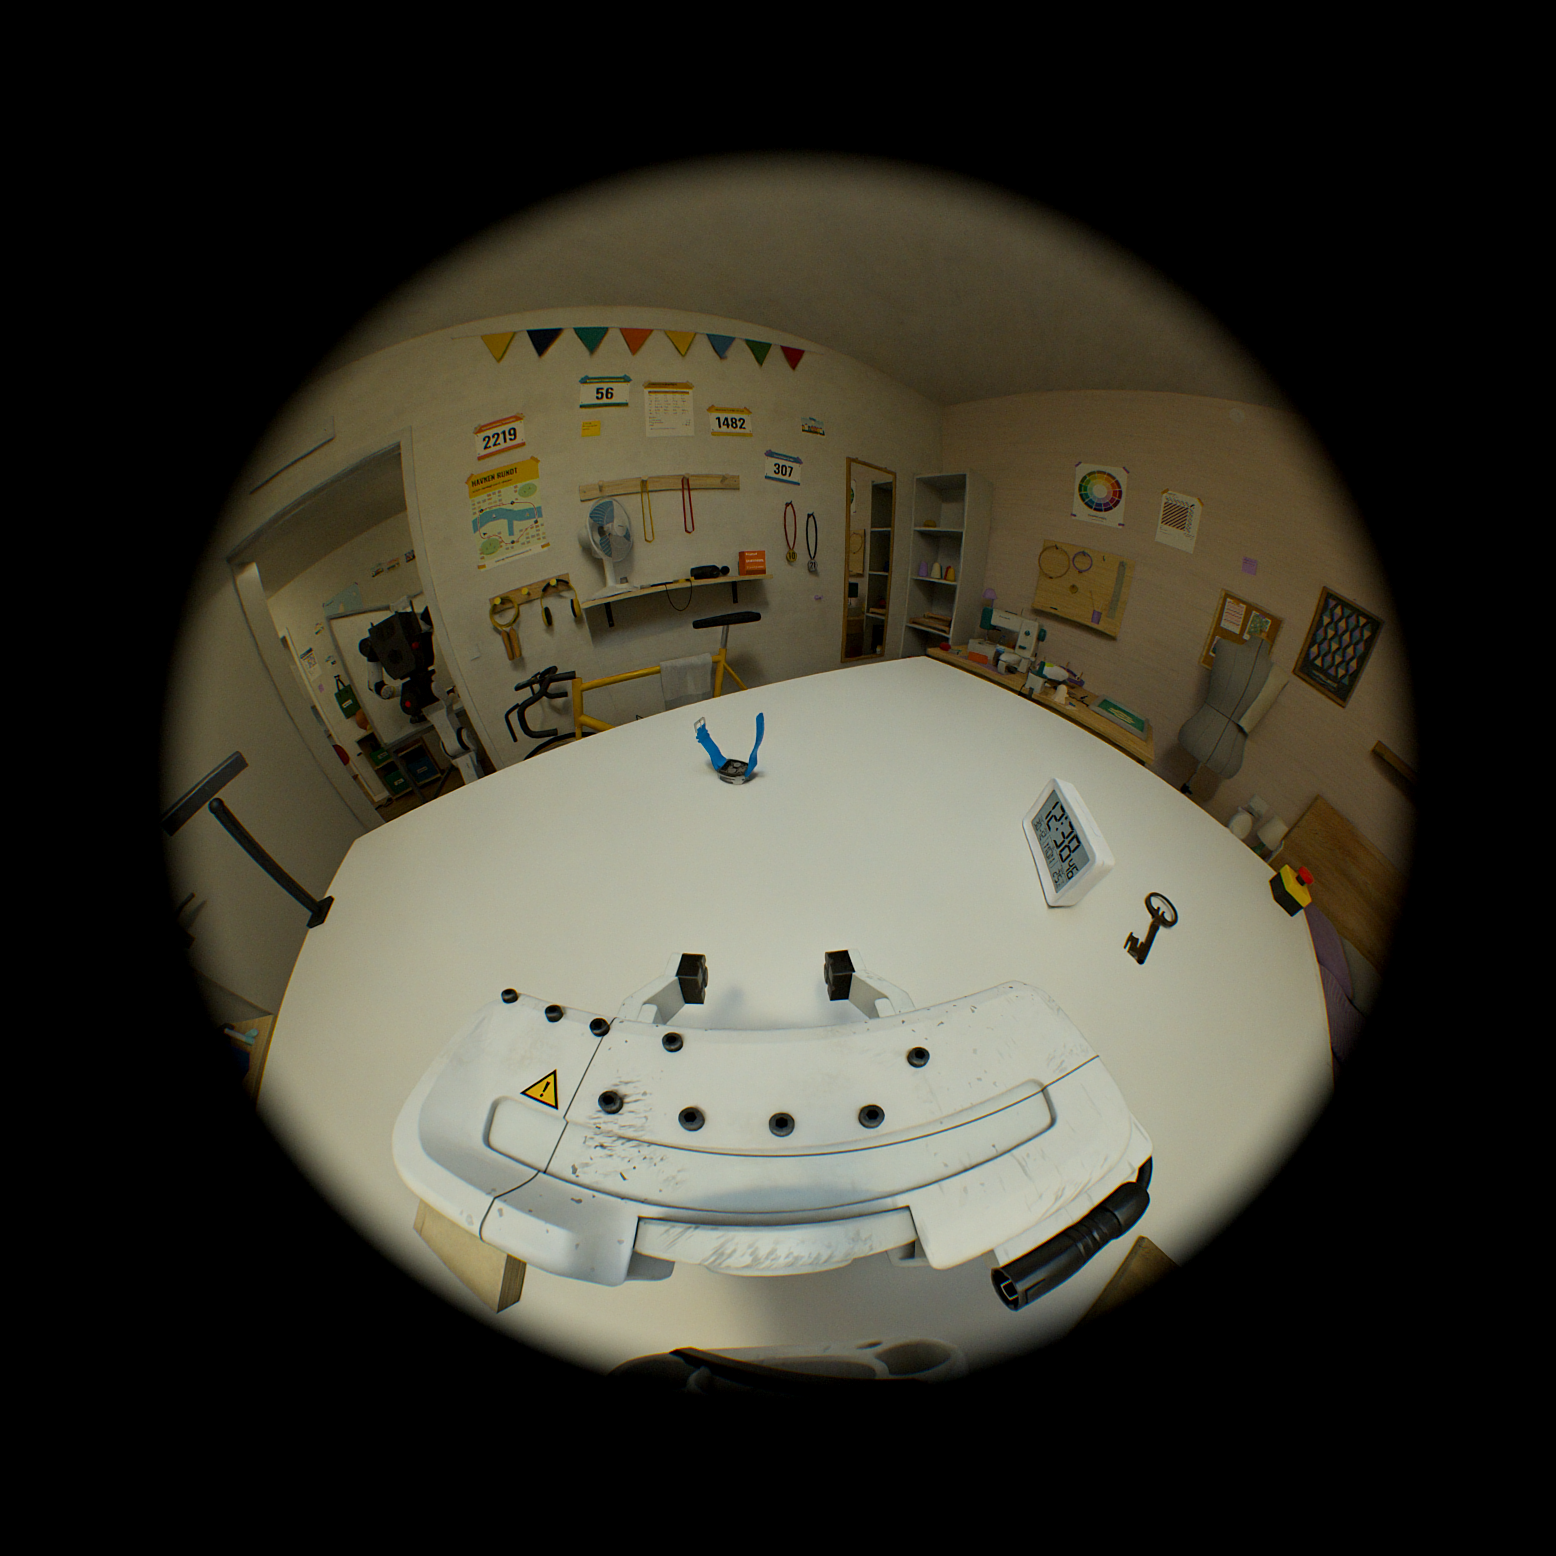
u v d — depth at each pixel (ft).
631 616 3.765
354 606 2.523
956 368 1.979
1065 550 3.367
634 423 2.092
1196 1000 0.307
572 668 3.670
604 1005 0.609
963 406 3.043
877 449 3.730
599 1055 0.175
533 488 1.998
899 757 1.533
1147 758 2.370
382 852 0.843
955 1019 0.225
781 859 1.049
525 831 1.112
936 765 1.474
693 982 0.336
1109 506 2.248
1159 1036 0.305
